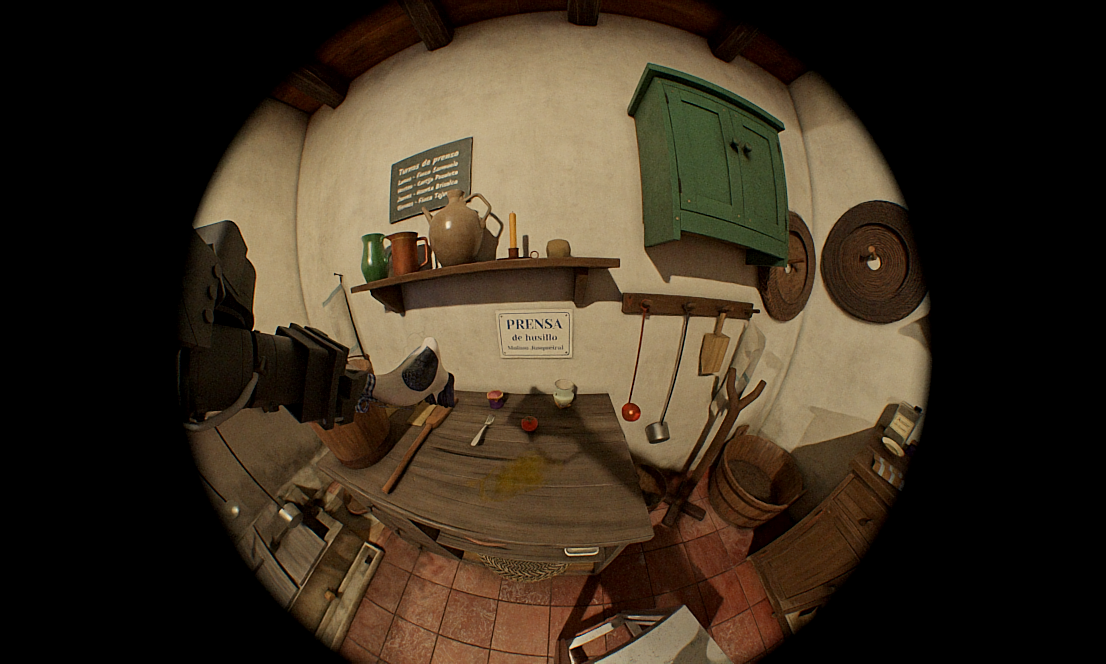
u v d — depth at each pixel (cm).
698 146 32.7
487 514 35.8
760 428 96.8
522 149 53.3
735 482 65.4
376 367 88.6
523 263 50.2
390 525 49.2
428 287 72.8
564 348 78.7
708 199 38.1
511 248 55.5
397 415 66.9
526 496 41.5
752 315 70.1
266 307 46.7
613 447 56.3
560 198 60.3
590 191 58.9
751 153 29.5
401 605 29.4
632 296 69.1
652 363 80.7
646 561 60.2
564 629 32.9
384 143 47.4
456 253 52.6
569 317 74.4
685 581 43.9
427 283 72.2
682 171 36.2
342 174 50.0
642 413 90.2
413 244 56.0
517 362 82.9
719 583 35.6
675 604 34.6
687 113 28.6
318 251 64.6
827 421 44.4
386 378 19.6
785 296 63.3
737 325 72.4
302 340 8.4
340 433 33.5
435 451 52.9
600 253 66.8
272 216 36.7
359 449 38.2
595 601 44.9
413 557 56.0
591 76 38.2
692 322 73.6
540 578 50.0
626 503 37.8
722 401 76.6
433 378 25.4
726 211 38.5
